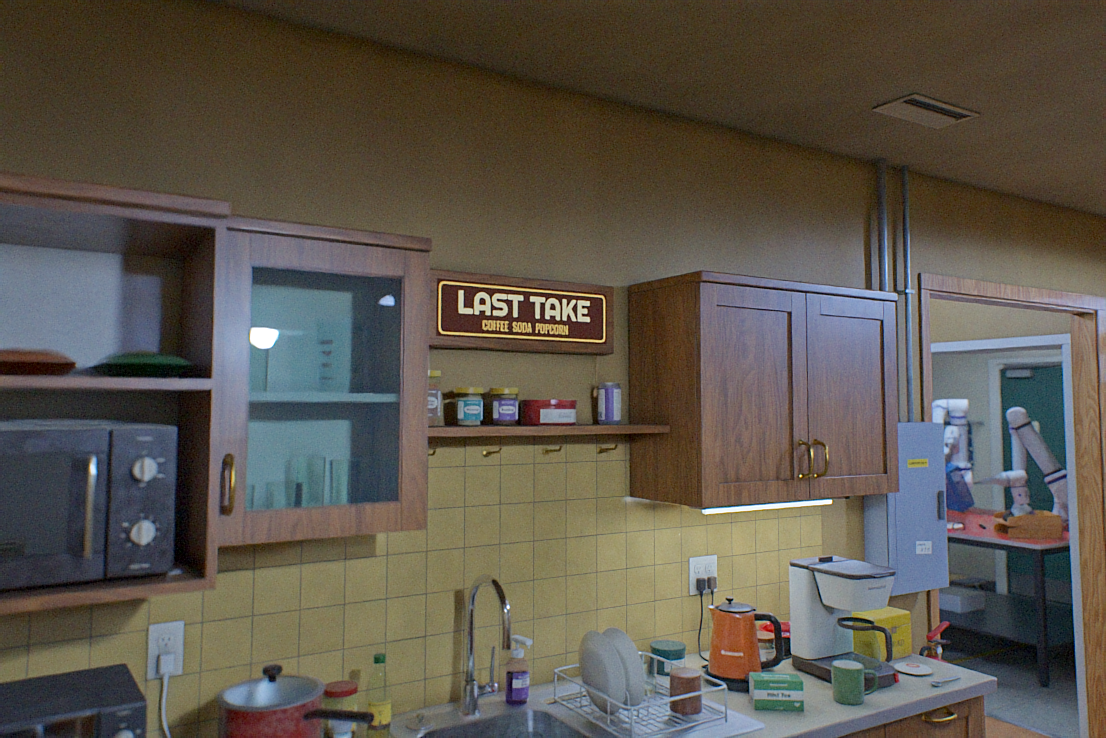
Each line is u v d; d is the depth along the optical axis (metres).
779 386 2.447
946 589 6.209
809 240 3.022
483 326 2.223
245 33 2.008
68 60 1.811
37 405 1.733
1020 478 6.122
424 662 2.155
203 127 1.946
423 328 1.854
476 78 2.333
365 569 2.086
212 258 1.570
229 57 1.986
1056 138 2.959
